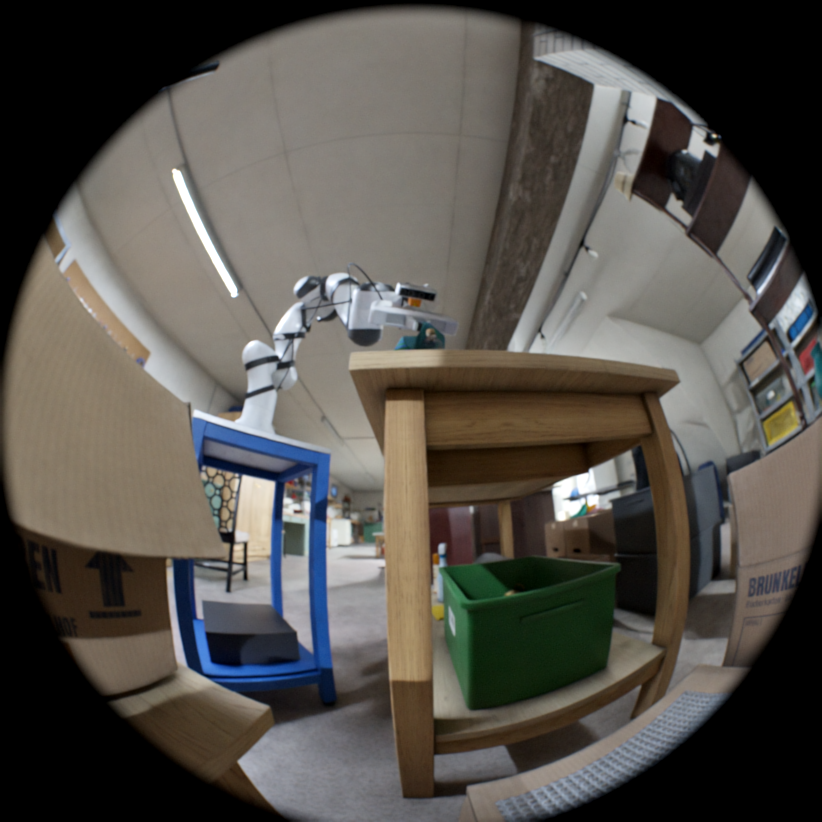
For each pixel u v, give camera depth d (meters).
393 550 0.283
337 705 0.391
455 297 1.960
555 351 2.570
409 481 0.317
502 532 1.242
